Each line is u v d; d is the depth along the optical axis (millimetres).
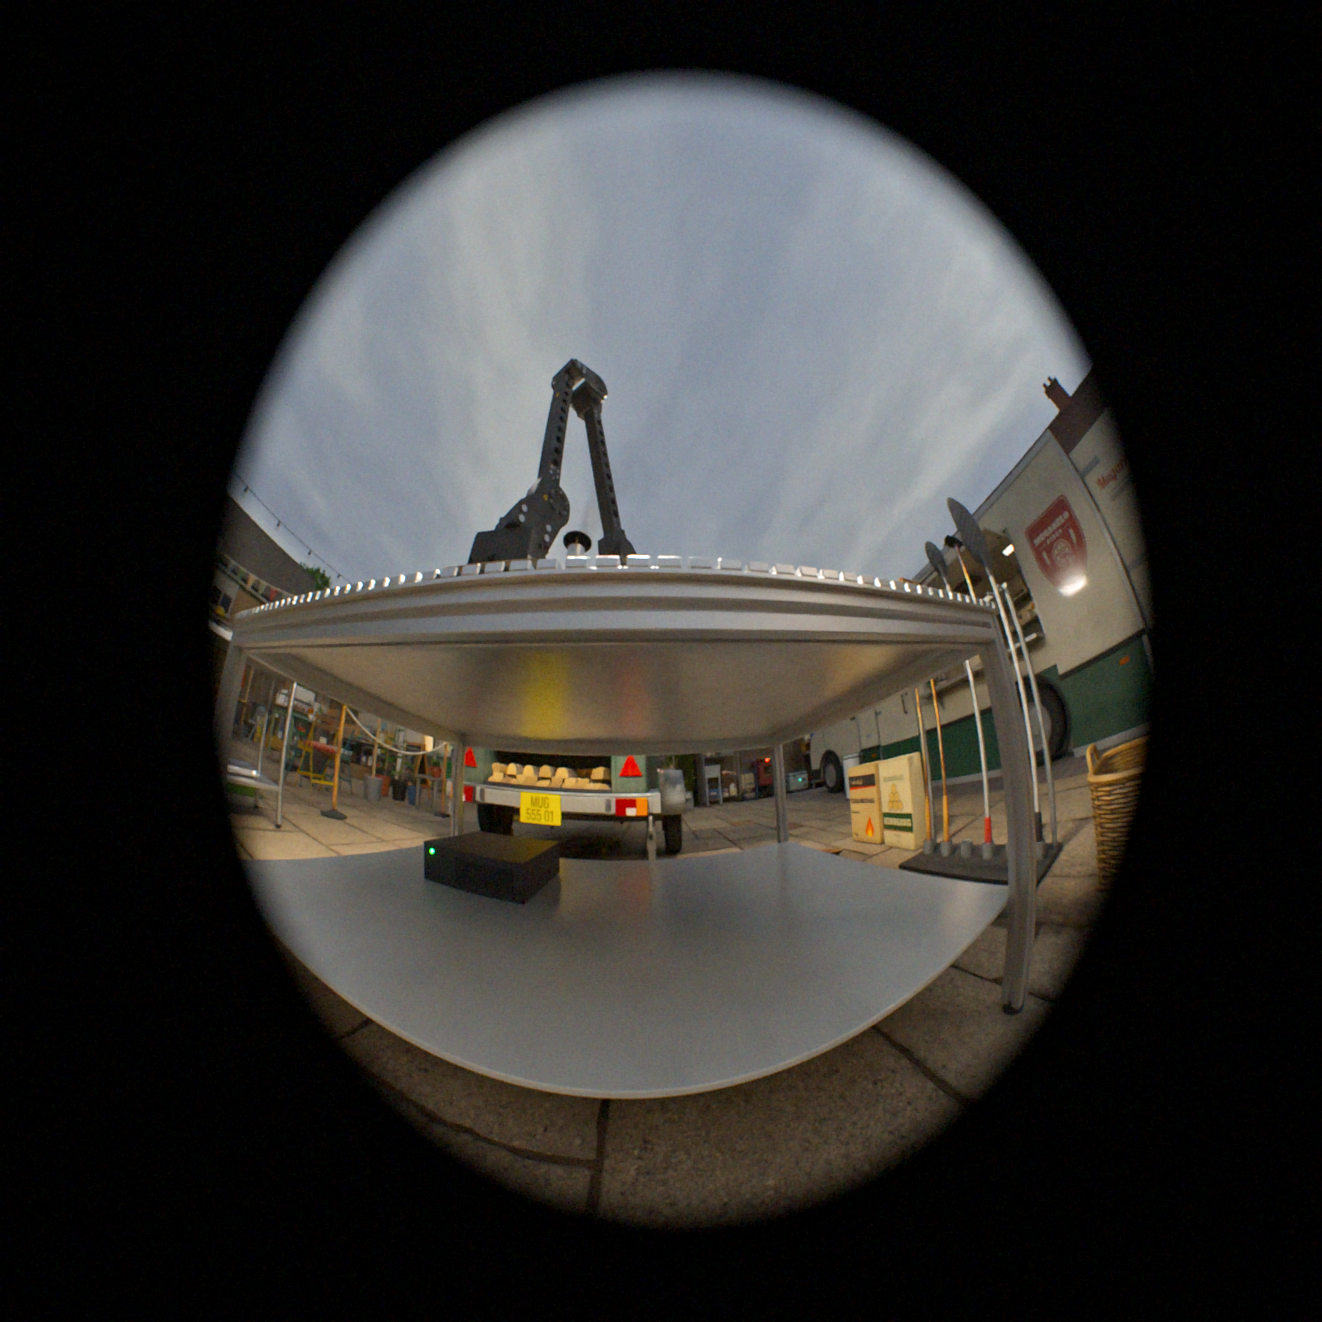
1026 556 1478
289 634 207
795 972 359
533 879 733
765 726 1229
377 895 381
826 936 442
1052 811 472
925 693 2720
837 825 2471
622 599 296
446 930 393
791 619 309
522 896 647
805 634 313
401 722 841
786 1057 193
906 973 251
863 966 313
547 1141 148
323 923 183
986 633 367
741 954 451
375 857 569
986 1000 209
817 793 5928
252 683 2381
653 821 1675
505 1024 221
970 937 237
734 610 316
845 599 330
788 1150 142
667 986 369
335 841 874
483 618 267
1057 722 1172
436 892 541
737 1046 227
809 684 698
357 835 1144
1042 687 1371
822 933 458
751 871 975
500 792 1572
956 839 1077
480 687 591
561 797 1619
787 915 579
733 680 621
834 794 5038
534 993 305
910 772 1347
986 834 728
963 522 951
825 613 332
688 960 449
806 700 856
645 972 410
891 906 457
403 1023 136
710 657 501
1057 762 1134
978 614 378
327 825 1007
